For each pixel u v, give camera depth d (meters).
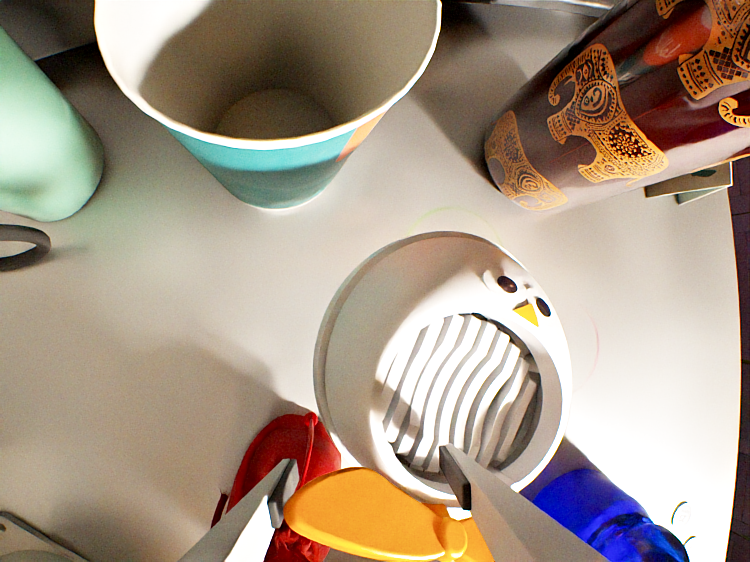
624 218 0.249
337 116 0.195
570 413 0.264
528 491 0.268
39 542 0.209
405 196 0.223
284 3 0.133
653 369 0.273
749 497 1.207
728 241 0.271
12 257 0.182
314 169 0.135
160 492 0.224
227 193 0.205
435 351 0.126
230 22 0.136
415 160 0.220
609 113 0.126
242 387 0.224
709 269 0.270
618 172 0.149
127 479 0.220
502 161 0.202
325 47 0.156
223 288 0.214
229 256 0.211
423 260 0.114
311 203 0.214
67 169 0.156
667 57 0.094
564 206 0.205
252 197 0.175
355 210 0.219
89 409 0.210
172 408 0.218
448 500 0.122
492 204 0.232
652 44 0.096
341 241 0.221
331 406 0.123
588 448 0.272
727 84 0.084
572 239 0.245
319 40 0.153
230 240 0.210
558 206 0.207
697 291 0.271
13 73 0.099
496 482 0.088
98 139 0.180
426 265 0.113
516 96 0.181
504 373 0.134
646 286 0.261
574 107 0.139
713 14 0.074
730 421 0.299
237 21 0.137
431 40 0.096
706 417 0.292
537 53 0.220
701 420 0.291
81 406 0.208
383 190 0.220
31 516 0.211
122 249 0.200
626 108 0.119
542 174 0.183
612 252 0.252
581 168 0.161
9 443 0.203
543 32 0.219
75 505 0.216
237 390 0.224
